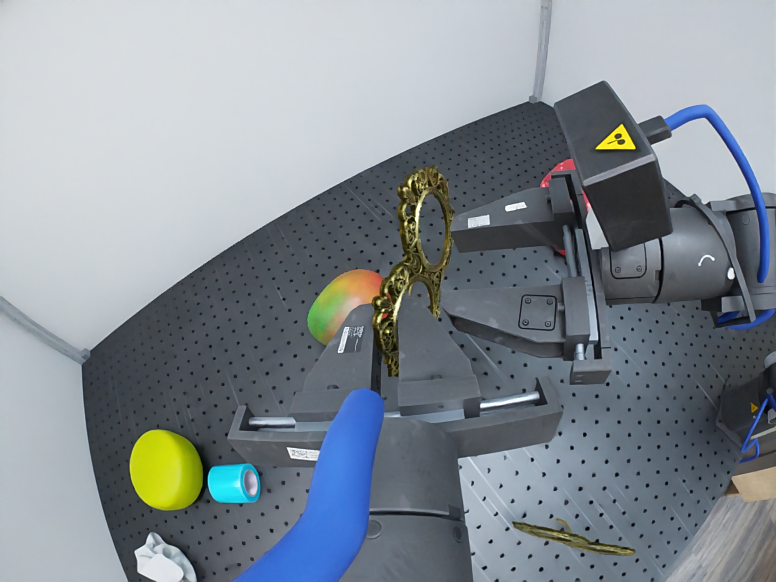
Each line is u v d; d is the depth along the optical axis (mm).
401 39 482
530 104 766
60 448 325
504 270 494
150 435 347
